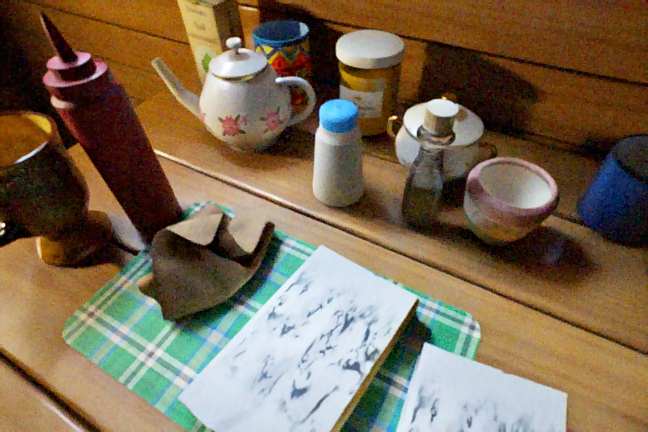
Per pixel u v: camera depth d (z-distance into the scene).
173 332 0.322
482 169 0.355
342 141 0.365
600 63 0.416
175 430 0.272
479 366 0.271
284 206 0.431
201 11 0.501
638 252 0.376
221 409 0.253
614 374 0.296
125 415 0.279
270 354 0.280
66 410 0.287
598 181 0.376
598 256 0.373
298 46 0.501
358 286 0.318
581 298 0.342
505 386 0.261
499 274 0.360
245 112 0.427
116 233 0.400
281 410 0.253
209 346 0.314
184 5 0.513
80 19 0.827
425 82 0.532
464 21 0.453
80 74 0.276
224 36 0.521
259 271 0.364
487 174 0.377
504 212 0.321
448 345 0.312
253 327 0.295
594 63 0.418
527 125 0.502
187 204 0.428
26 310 0.339
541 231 0.396
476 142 0.387
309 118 0.542
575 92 0.447
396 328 0.291
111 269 0.368
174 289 0.309
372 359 0.276
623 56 0.402
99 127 0.296
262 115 0.435
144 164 0.340
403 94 0.563
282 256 0.376
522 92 0.477
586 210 0.395
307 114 0.469
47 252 0.365
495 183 0.385
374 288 0.316
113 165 0.323
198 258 0.318
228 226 0.336
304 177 0.456
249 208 0.422
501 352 0.309
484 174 0.375
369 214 0.414
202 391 0.262
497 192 0.391
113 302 0.342
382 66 0.423
